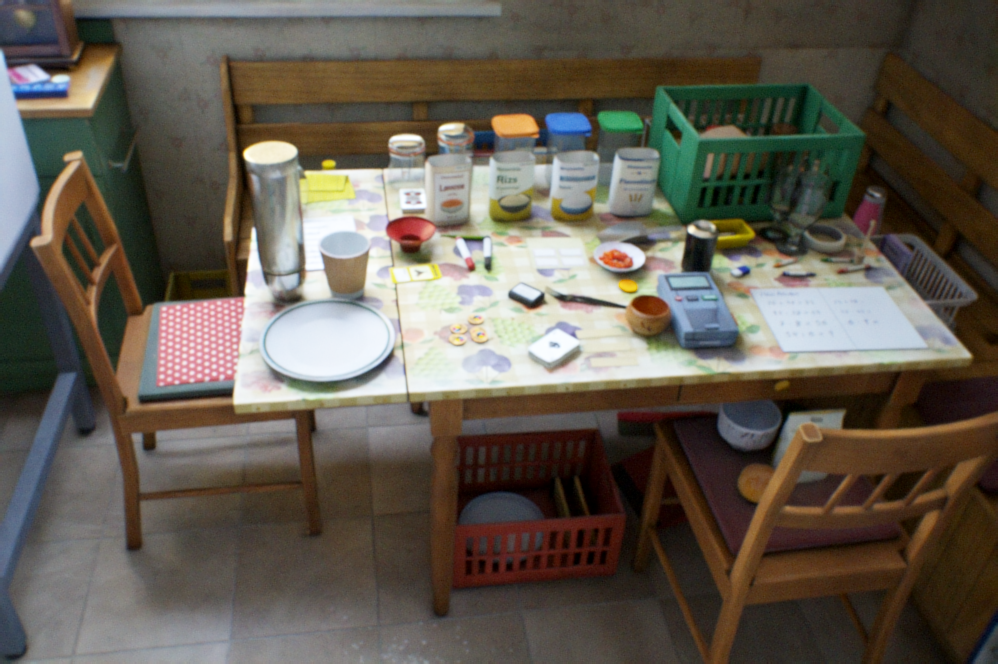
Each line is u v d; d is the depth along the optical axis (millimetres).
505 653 2087
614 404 1820
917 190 2734
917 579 2192
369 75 2629
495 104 2791
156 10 2440
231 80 2578
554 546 2317
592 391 1790
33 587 2167
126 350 2155
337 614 2148
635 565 2266
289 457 2542
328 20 2566
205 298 3000
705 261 1942
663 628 2159
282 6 2486
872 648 1909
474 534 2105
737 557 1691
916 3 2790
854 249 2111
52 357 2608
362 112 2743
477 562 2170
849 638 2161
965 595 2018
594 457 2379
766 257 2065
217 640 2079
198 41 2548
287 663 2041
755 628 2171
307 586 2206
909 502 1597
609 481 2235
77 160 2012
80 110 2176
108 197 2356
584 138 2839
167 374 2057
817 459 1457
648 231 2085
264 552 2280
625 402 1821
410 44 2642
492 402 1768
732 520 1797
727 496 1846
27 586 2169
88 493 2405
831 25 2799
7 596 1940
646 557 2248
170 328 2189
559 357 1725
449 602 2130
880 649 1898
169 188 2797
